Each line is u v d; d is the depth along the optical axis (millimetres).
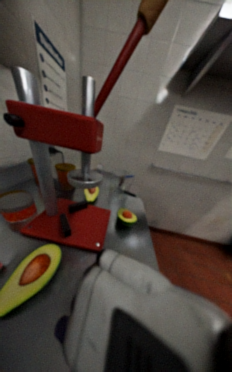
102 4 570
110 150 971
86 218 329
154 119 801
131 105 777
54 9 440
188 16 551
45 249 201
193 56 547
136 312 57
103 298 67
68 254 238
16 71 146
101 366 52
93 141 169
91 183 207
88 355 57
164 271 1020
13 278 168
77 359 60
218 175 947
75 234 272
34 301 167
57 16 461
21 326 145
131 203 483
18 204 270
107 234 306
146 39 609
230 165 890
